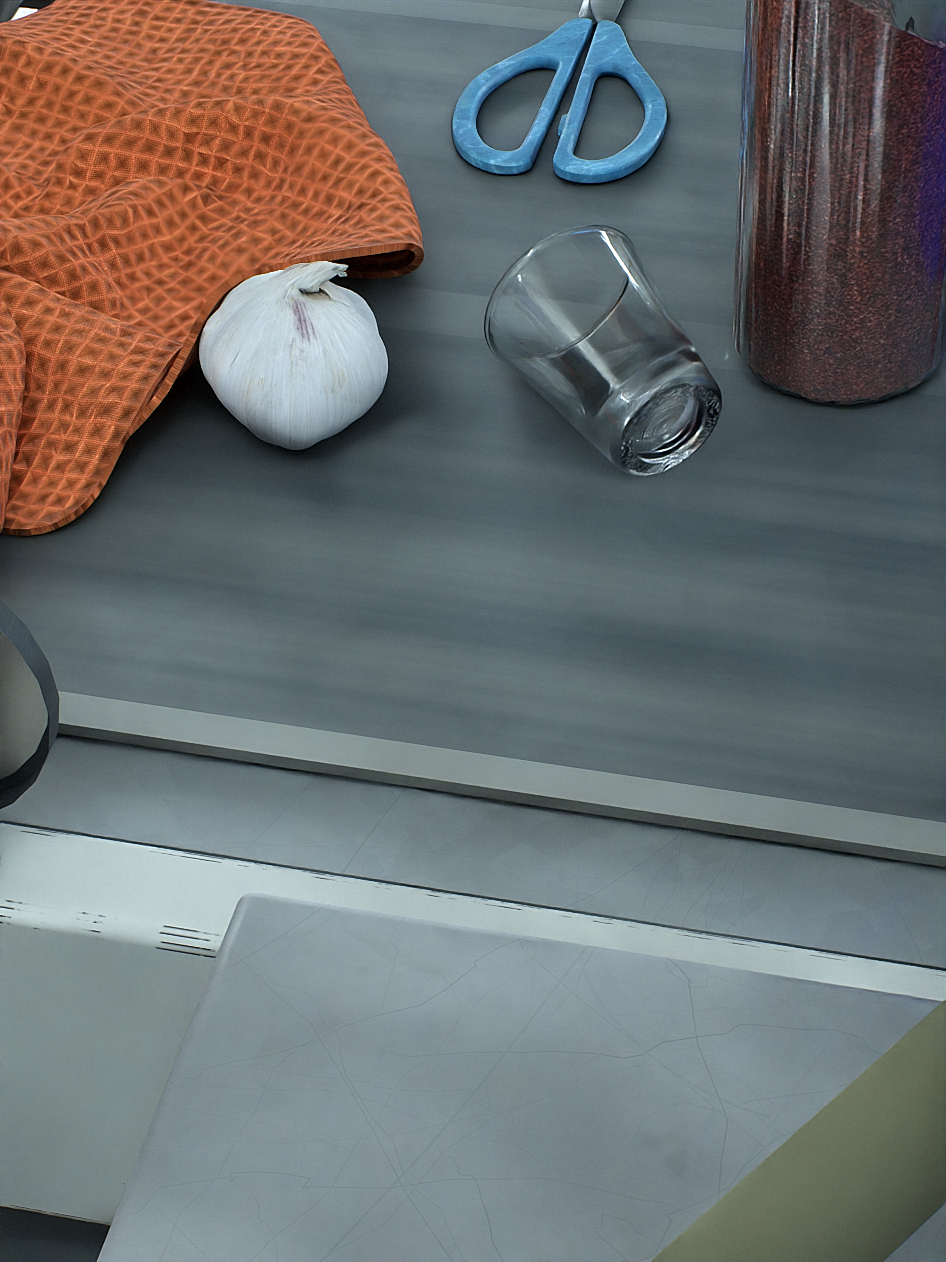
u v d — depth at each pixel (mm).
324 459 864
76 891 752
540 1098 633
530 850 761
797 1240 557
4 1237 869
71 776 783
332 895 749
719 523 841
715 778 770
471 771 774
